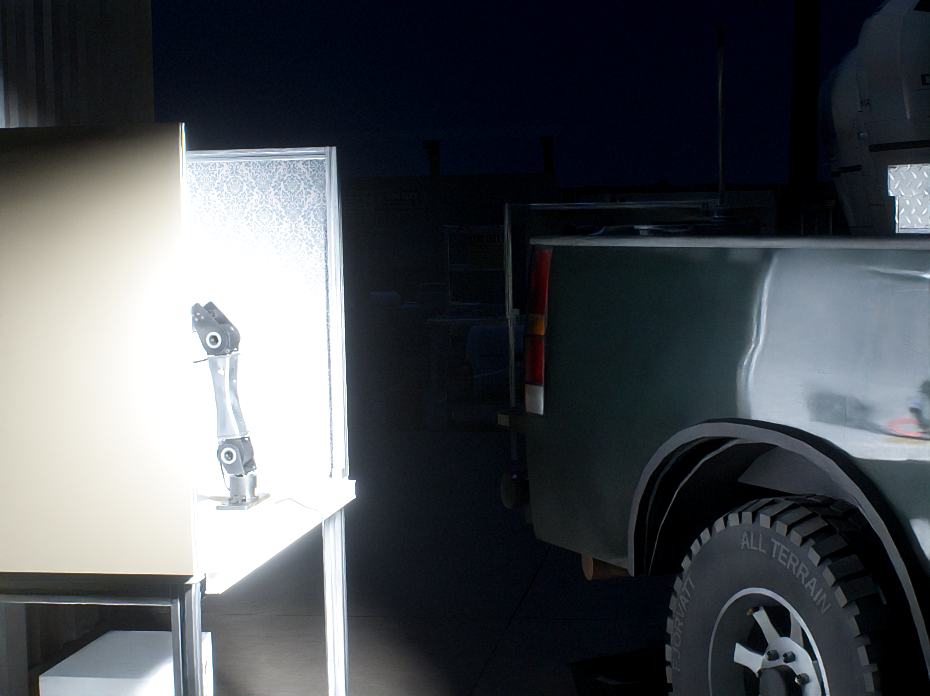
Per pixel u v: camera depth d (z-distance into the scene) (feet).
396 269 58.167
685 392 13.556
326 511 13.564
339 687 14.677
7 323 10.743
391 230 58.280
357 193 58.350
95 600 10.848
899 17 22.802
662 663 18.481
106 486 10.720
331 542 14.619
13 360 10.755
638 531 14.301
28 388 10.754
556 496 15.670
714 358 13.172
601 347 14.718
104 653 13.237
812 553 12.159
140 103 21.982
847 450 11.757
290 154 14.489
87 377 10.685
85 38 20.003
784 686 12.701
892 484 11.352
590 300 14.945
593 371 14.857
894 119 23.107
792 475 13.350
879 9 23.243
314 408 14.705
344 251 58.576
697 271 13.468
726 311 13.077
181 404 10.599
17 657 17.116
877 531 11.634
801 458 13.234
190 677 10.785
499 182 57.612
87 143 10.567
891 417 11.319
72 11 19.802
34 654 18.492
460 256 58.001
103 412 10.686
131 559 10.731
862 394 11.582
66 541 10.792
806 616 12.262
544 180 57.385
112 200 10.569
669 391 13.767
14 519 10.838
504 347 45.711
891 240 11.385
